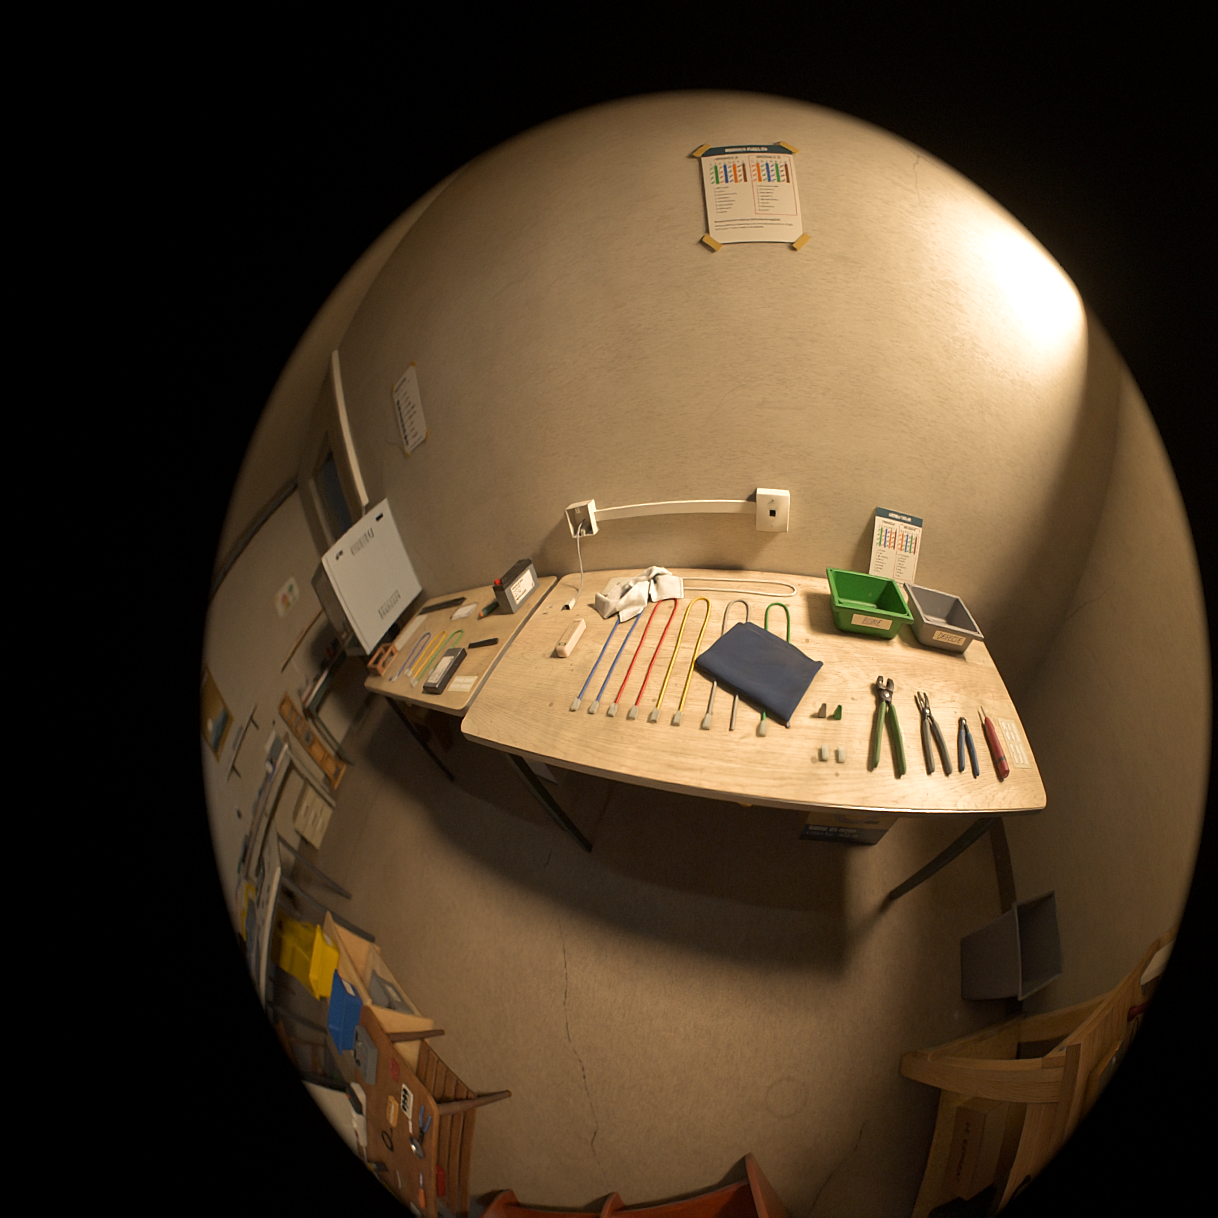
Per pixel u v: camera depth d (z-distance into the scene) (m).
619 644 0.687
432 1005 0.655
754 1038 0.722
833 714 0.524
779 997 0.796
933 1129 0.333
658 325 0.446
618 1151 0.462
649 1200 0.334
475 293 0.285
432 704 0.642
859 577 0.688
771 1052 0.686
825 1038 0.686
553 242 0.244
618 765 0.497
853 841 1.070
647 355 0.500
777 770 0.472
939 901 0.873
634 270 0.342
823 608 0.719
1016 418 0.312
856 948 0.851
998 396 0.308
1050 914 0.447
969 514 0.549
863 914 0.918
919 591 0.658
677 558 0.874
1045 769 0.659
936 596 0.649
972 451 0.441
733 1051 0.701
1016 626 0.679
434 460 0.662
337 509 1.036
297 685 0.904
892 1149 0.347
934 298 0.231
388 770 1.415
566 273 0.324
